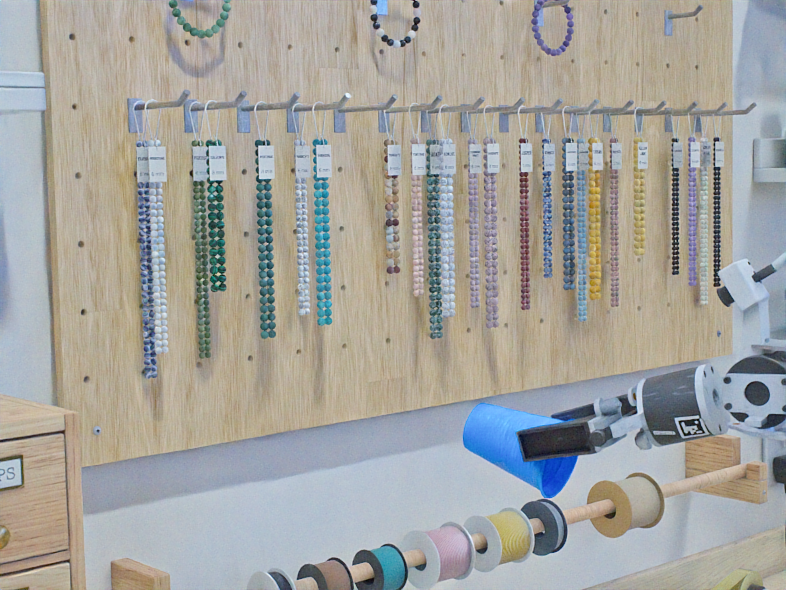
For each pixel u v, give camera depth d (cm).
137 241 125.5
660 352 173.9
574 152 154.5
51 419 101.4
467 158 150.4
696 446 180.9
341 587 131.6
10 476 99.2
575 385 167.8
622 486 159.6
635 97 168.1
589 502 162.0
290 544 140.9
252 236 132.6
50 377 122.5
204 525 133.9
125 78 122.8
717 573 186.0
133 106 122.2
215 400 130.8
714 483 171.8
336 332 139.9
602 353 166.7
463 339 151.5
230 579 136.3
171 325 127.2
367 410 143.1
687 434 110.1
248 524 137.3
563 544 151.4
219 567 135.3
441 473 154.1
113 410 123.8
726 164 180.7
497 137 153.2
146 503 129.6
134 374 125.0
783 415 106.1
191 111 127.2
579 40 161.1
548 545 151.1
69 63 119.2
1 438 98.9
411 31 141.0
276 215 134.3
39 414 101.9
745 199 188.3
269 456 138.5
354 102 139.8
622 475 174.5
